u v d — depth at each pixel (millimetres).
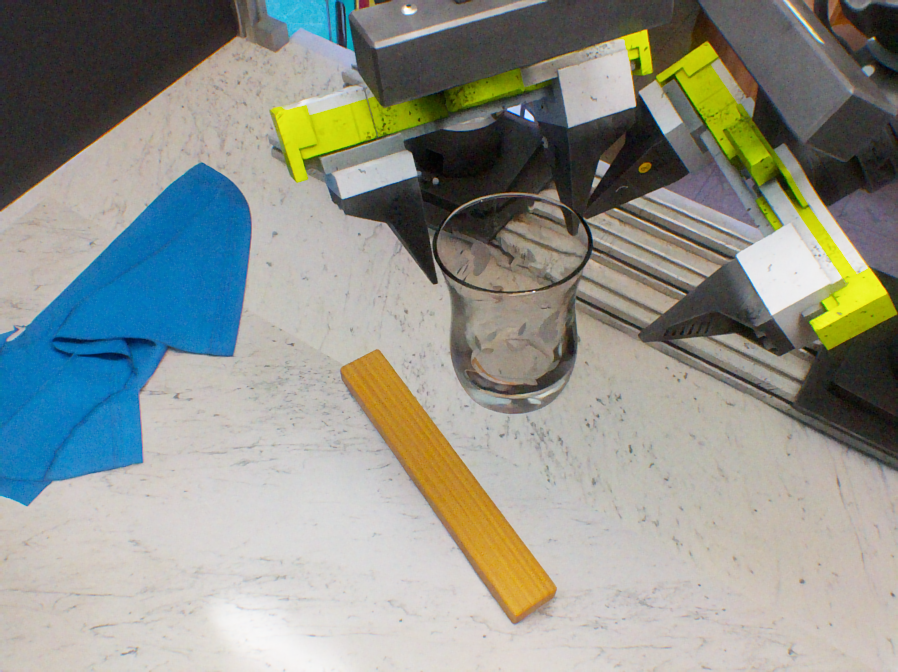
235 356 783
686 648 642
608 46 417
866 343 747
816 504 714
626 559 681
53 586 657
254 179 915
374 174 400
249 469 717
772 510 710
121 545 677
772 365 758
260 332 799
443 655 634
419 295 830
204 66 1022
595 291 800
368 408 732
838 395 729
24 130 858
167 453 724
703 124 464
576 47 338
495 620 650
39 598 651
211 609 650
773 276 389
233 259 847
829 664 639
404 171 404
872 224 2023
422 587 663
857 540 697
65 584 658
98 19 873
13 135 850
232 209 870
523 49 330
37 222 870
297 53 1041
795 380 754
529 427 749
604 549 685
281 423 744
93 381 753
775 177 417
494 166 863
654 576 673
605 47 417
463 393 767
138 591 656
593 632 647
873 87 334
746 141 411
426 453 707
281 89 1002
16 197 887
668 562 680
